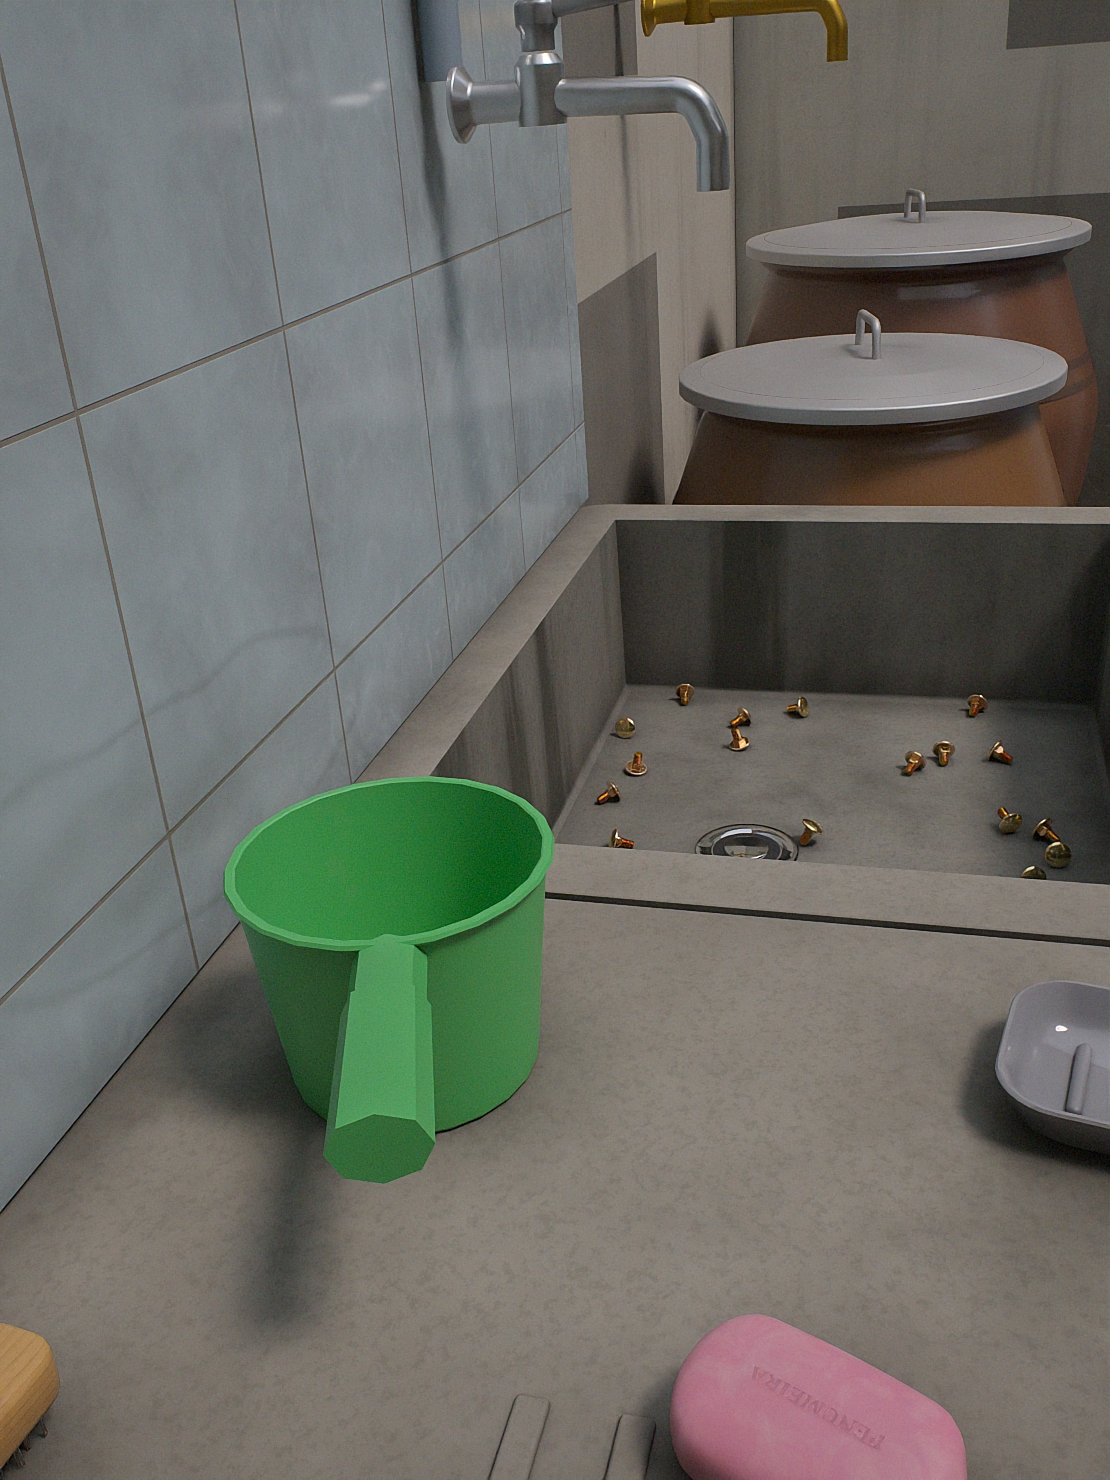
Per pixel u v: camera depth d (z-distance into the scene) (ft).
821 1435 1.281
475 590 3.499
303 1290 1.620
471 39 3.261
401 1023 1.477
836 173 7.440
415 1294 1.603
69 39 1.782
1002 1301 1.533
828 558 4.241
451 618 3.332
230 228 2.208
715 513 4.345
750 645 4.430
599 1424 1.430
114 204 1.897
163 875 2.110
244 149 2.238
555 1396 1.464
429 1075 1.432
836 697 4.413
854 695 4.401
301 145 2.434
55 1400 1.506
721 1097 1.872
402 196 2.898
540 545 4.063
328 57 2.522
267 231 2.329
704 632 4.453
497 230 3.523
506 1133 1.838
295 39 2.392
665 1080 1.912
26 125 1.708
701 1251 1.630
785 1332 1.387
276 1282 1.634
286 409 2.430
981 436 4.601
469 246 3.322
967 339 5.140
